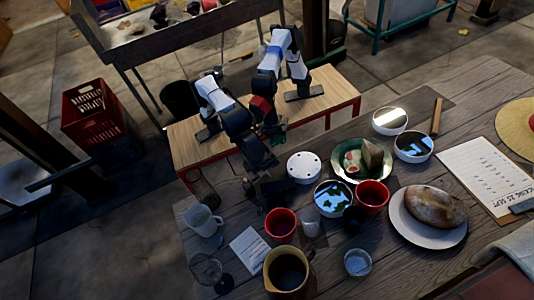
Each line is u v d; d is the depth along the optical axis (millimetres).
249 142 754
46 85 3478
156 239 1914
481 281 598
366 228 962
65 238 2043
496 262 617
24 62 3992
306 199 1068
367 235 947
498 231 886
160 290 1698
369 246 924
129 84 1892
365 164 1112
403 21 2710
